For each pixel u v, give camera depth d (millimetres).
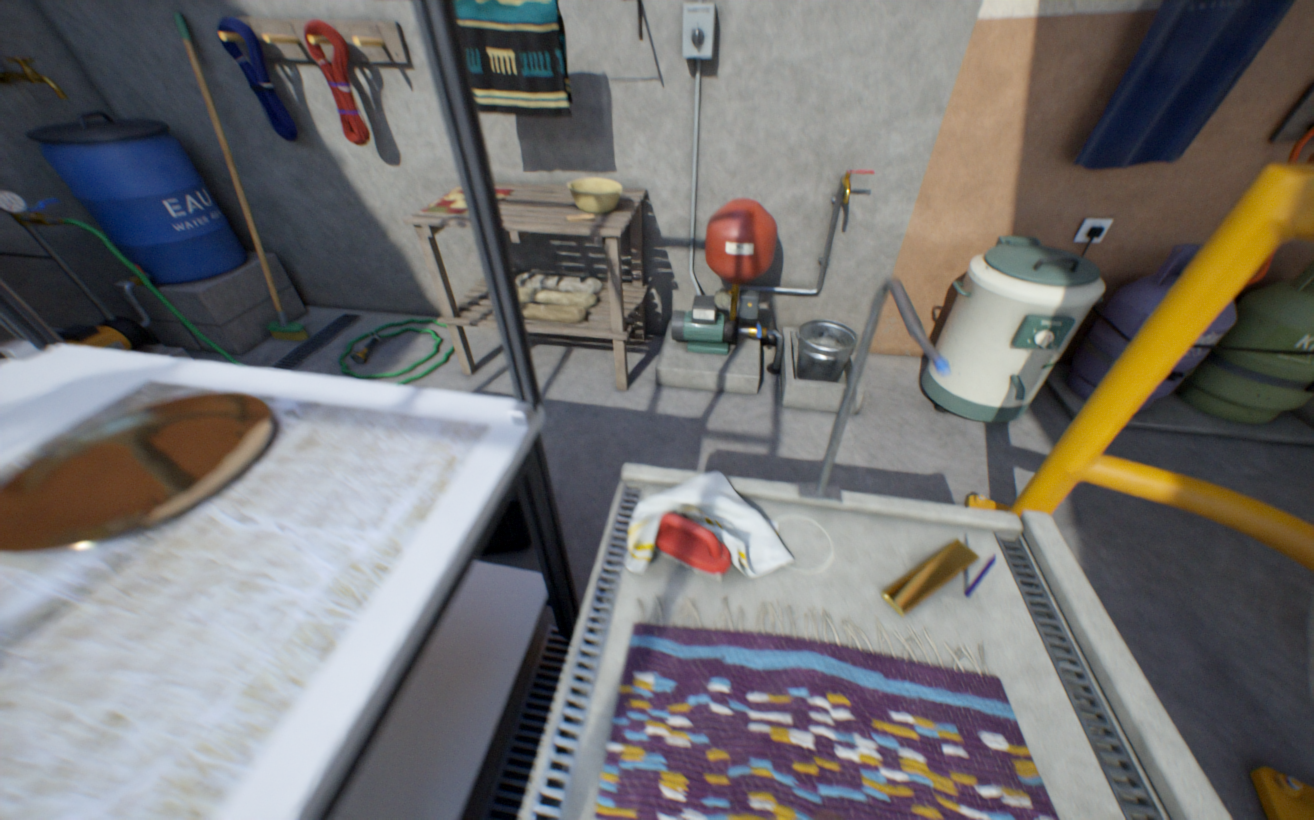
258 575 592
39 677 516
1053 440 1837
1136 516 1576
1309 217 839
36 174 2016
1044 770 641
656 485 1003
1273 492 1652
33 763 461
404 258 2420
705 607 803
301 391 868
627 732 665
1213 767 1091
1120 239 1830
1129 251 1850
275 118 1992
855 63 1634
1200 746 1118
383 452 746
